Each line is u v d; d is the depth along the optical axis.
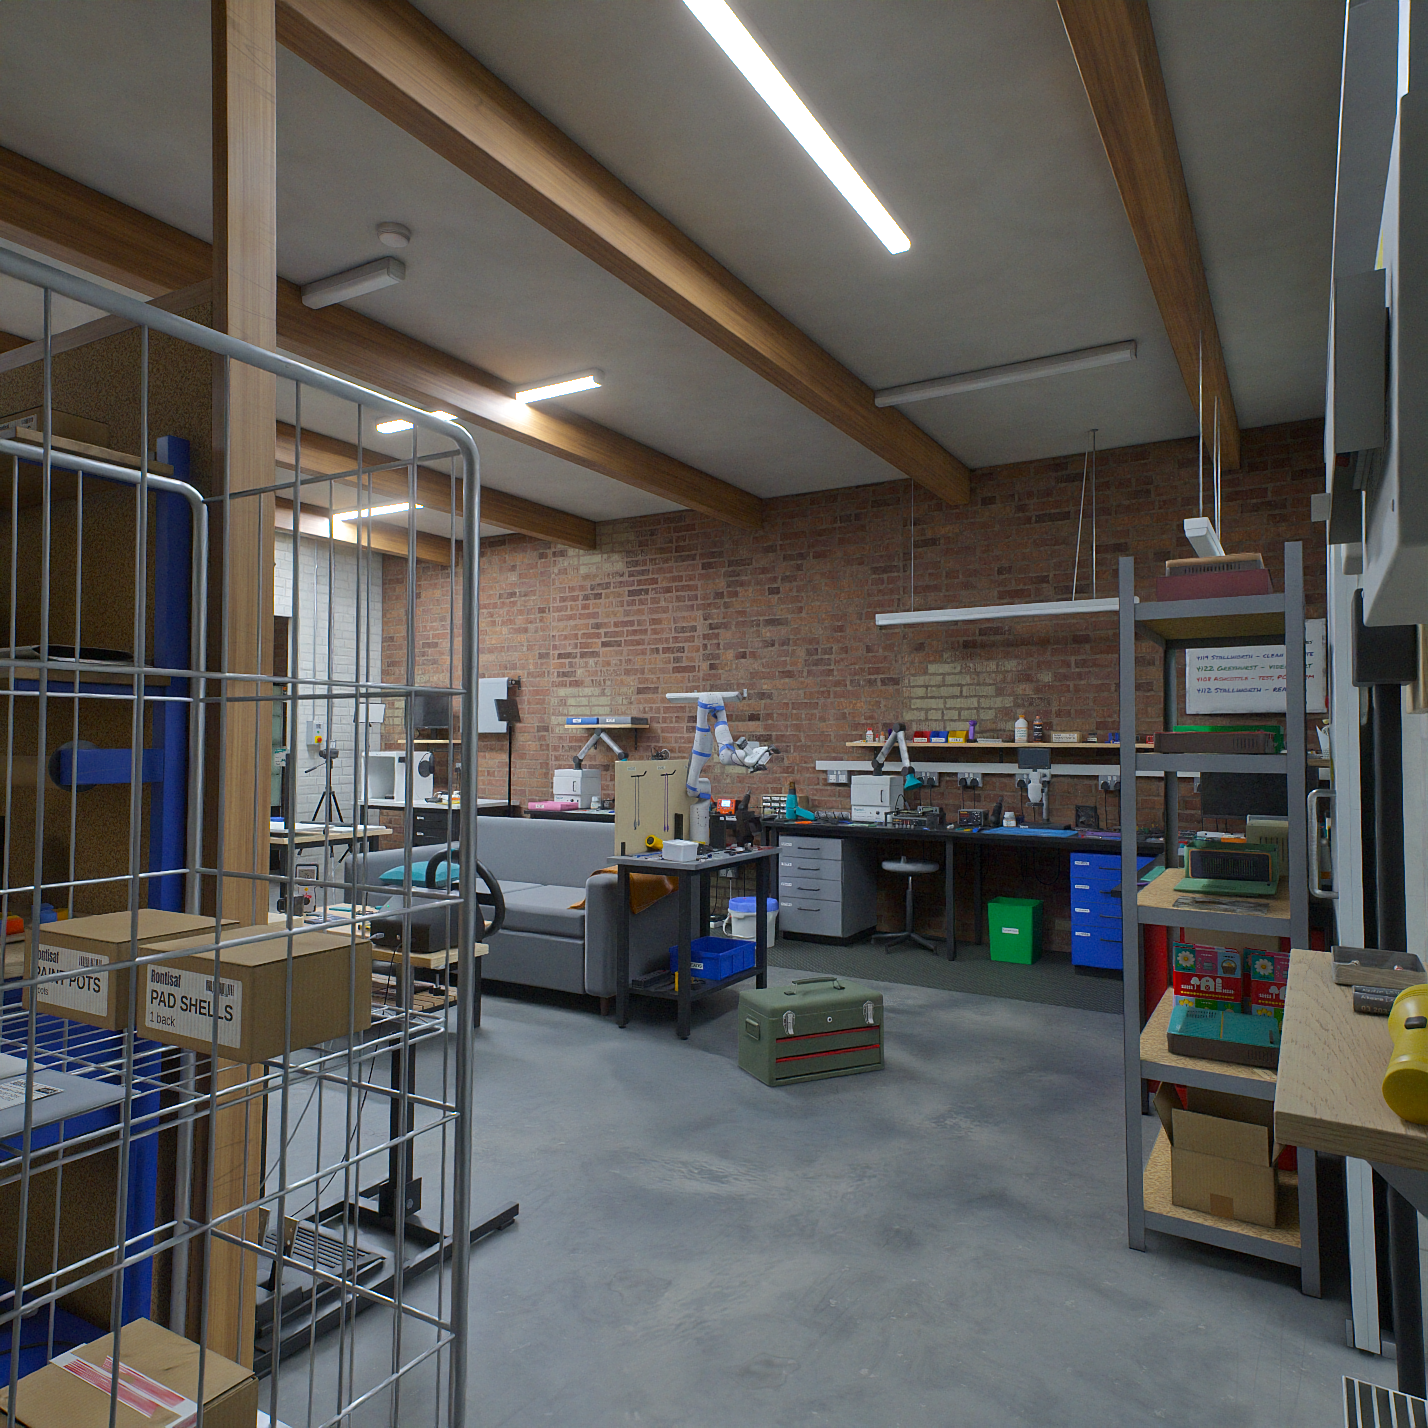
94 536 2.041
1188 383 4.265
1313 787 5.203
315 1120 3.294
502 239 3.496
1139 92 2.386
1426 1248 2.073
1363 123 1.455
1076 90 2.715
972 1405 1.905
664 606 7.534
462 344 4.408
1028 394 5.010
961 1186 2.816
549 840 5.537
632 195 3.179
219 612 1.824
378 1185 2.734
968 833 5.590
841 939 6.090
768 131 2.882
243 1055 1.225
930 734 6.271
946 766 6.339
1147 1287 2.319
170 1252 1.836
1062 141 2.937
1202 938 2.930
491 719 8.244
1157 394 5.023
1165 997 3.108
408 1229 2.510
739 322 3.770
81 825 2.036
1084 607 5.542
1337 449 0.662
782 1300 2.242
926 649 6.470
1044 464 6.121
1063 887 5.994
